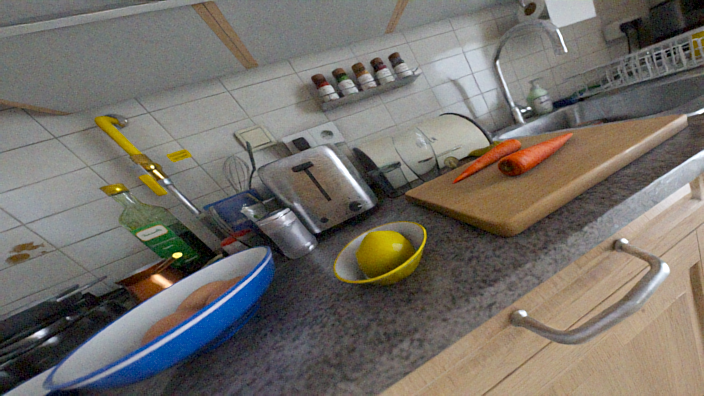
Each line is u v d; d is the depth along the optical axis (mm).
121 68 406
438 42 714
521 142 412
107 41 343
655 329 279
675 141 229
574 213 176
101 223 517
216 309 157
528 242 163
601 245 223
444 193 291
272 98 590
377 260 173
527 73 843
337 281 210
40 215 484
